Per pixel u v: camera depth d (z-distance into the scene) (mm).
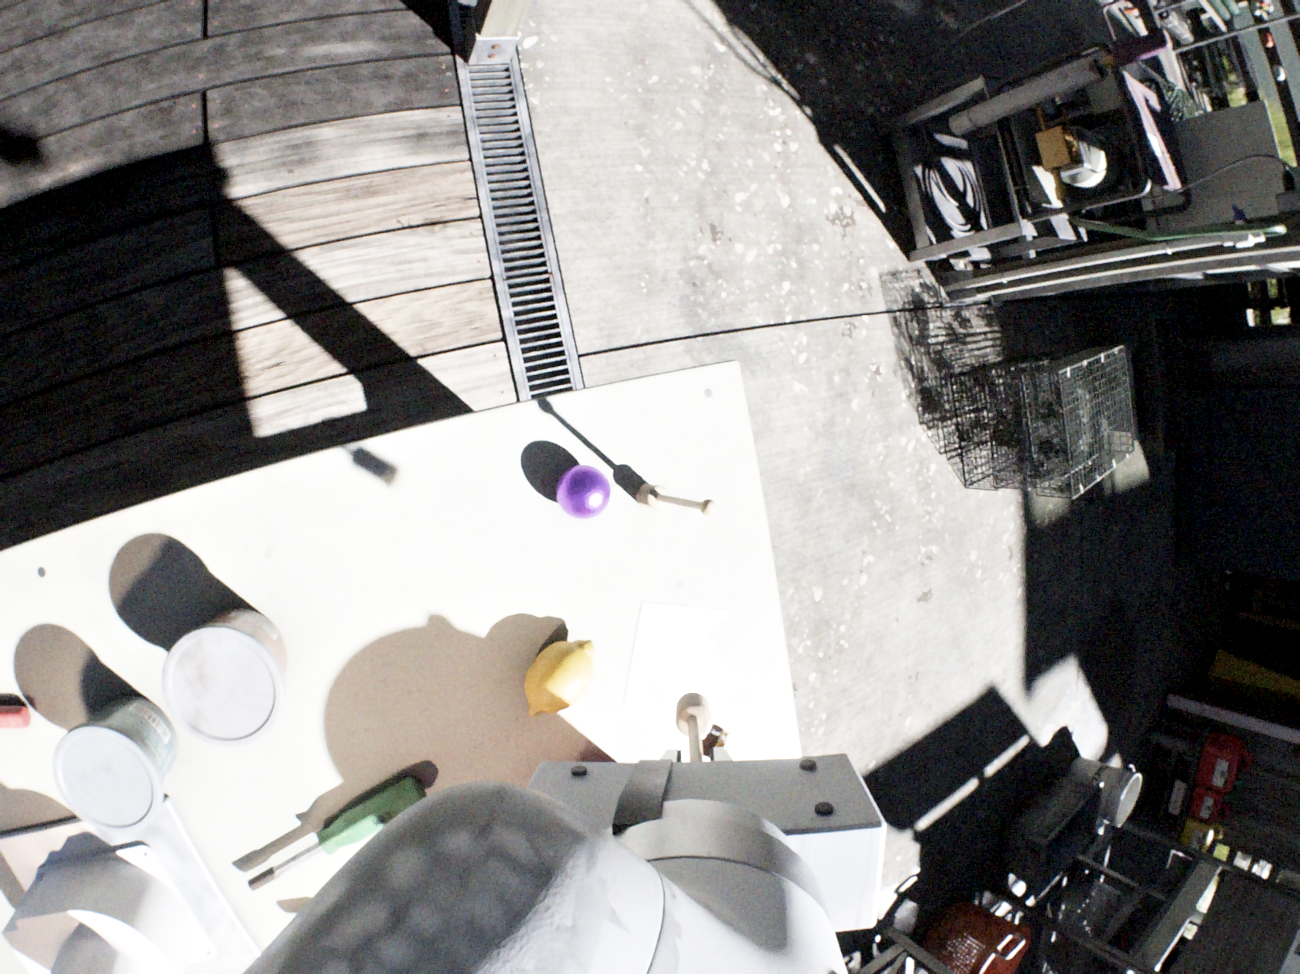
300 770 416
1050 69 2197
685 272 1458
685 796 194
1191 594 3423
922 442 1877
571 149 1298
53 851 309
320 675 420
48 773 318
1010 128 1364
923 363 1852
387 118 1109
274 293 1064
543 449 481
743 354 1552
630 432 512
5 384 812
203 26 894
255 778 399
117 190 873
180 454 1014
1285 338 2217
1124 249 1269
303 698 415
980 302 1977
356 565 426
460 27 1141
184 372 1000
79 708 332
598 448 501
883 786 1982
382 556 435
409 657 449
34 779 311
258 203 1020
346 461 417
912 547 1900
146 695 358
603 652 521
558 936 74
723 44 1436
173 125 903
